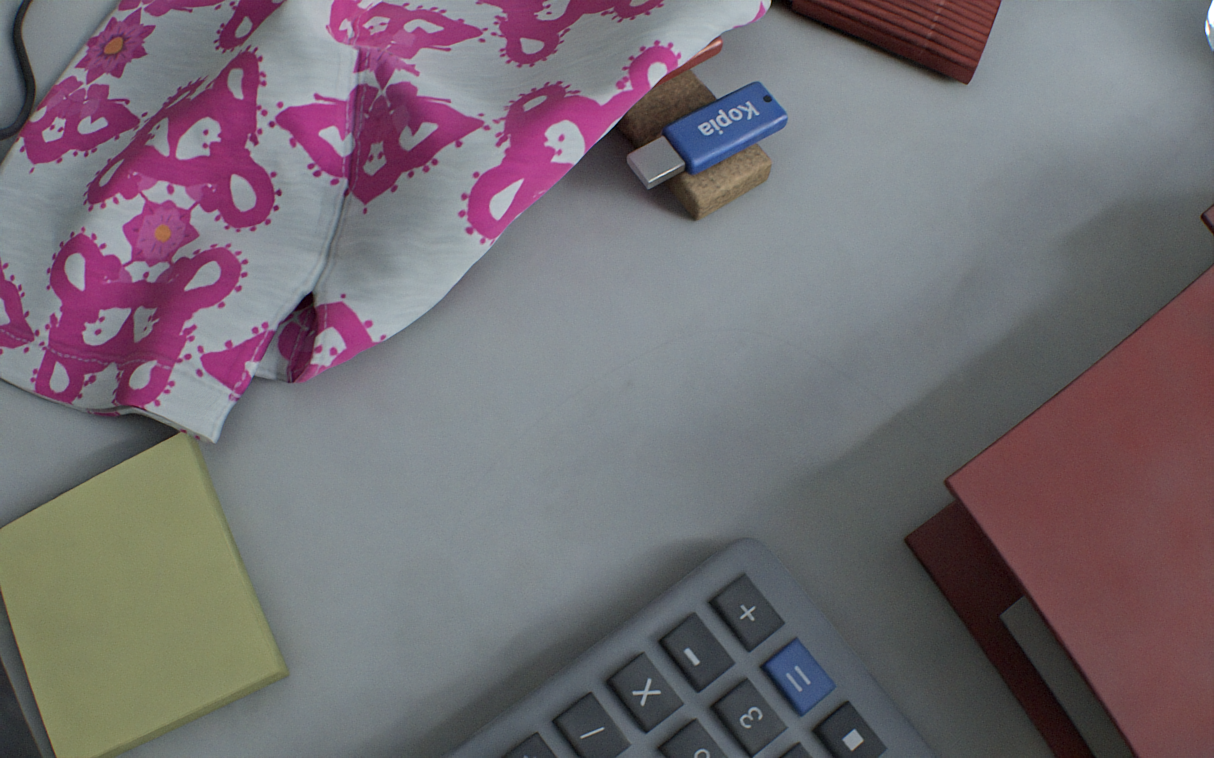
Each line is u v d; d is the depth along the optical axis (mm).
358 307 301
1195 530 248
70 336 307
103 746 258
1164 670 235
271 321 303
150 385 289
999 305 322
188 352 295
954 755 273
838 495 299
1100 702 233
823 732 261
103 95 342
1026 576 244
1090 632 239
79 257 311
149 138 317
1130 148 347
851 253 327
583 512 296
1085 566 245
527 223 329
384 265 304
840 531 296
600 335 315
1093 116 352
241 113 309
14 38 355
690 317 318
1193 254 333
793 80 351
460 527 294
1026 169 342
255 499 295
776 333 317
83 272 311
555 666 281
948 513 295
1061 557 246
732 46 356
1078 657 237
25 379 302
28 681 273
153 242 319
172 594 274
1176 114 355
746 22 329
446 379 309
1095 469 254
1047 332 320
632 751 258
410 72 312
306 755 270
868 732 261
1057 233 333
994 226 333
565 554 292
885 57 357
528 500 297
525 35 342
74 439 300
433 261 304
